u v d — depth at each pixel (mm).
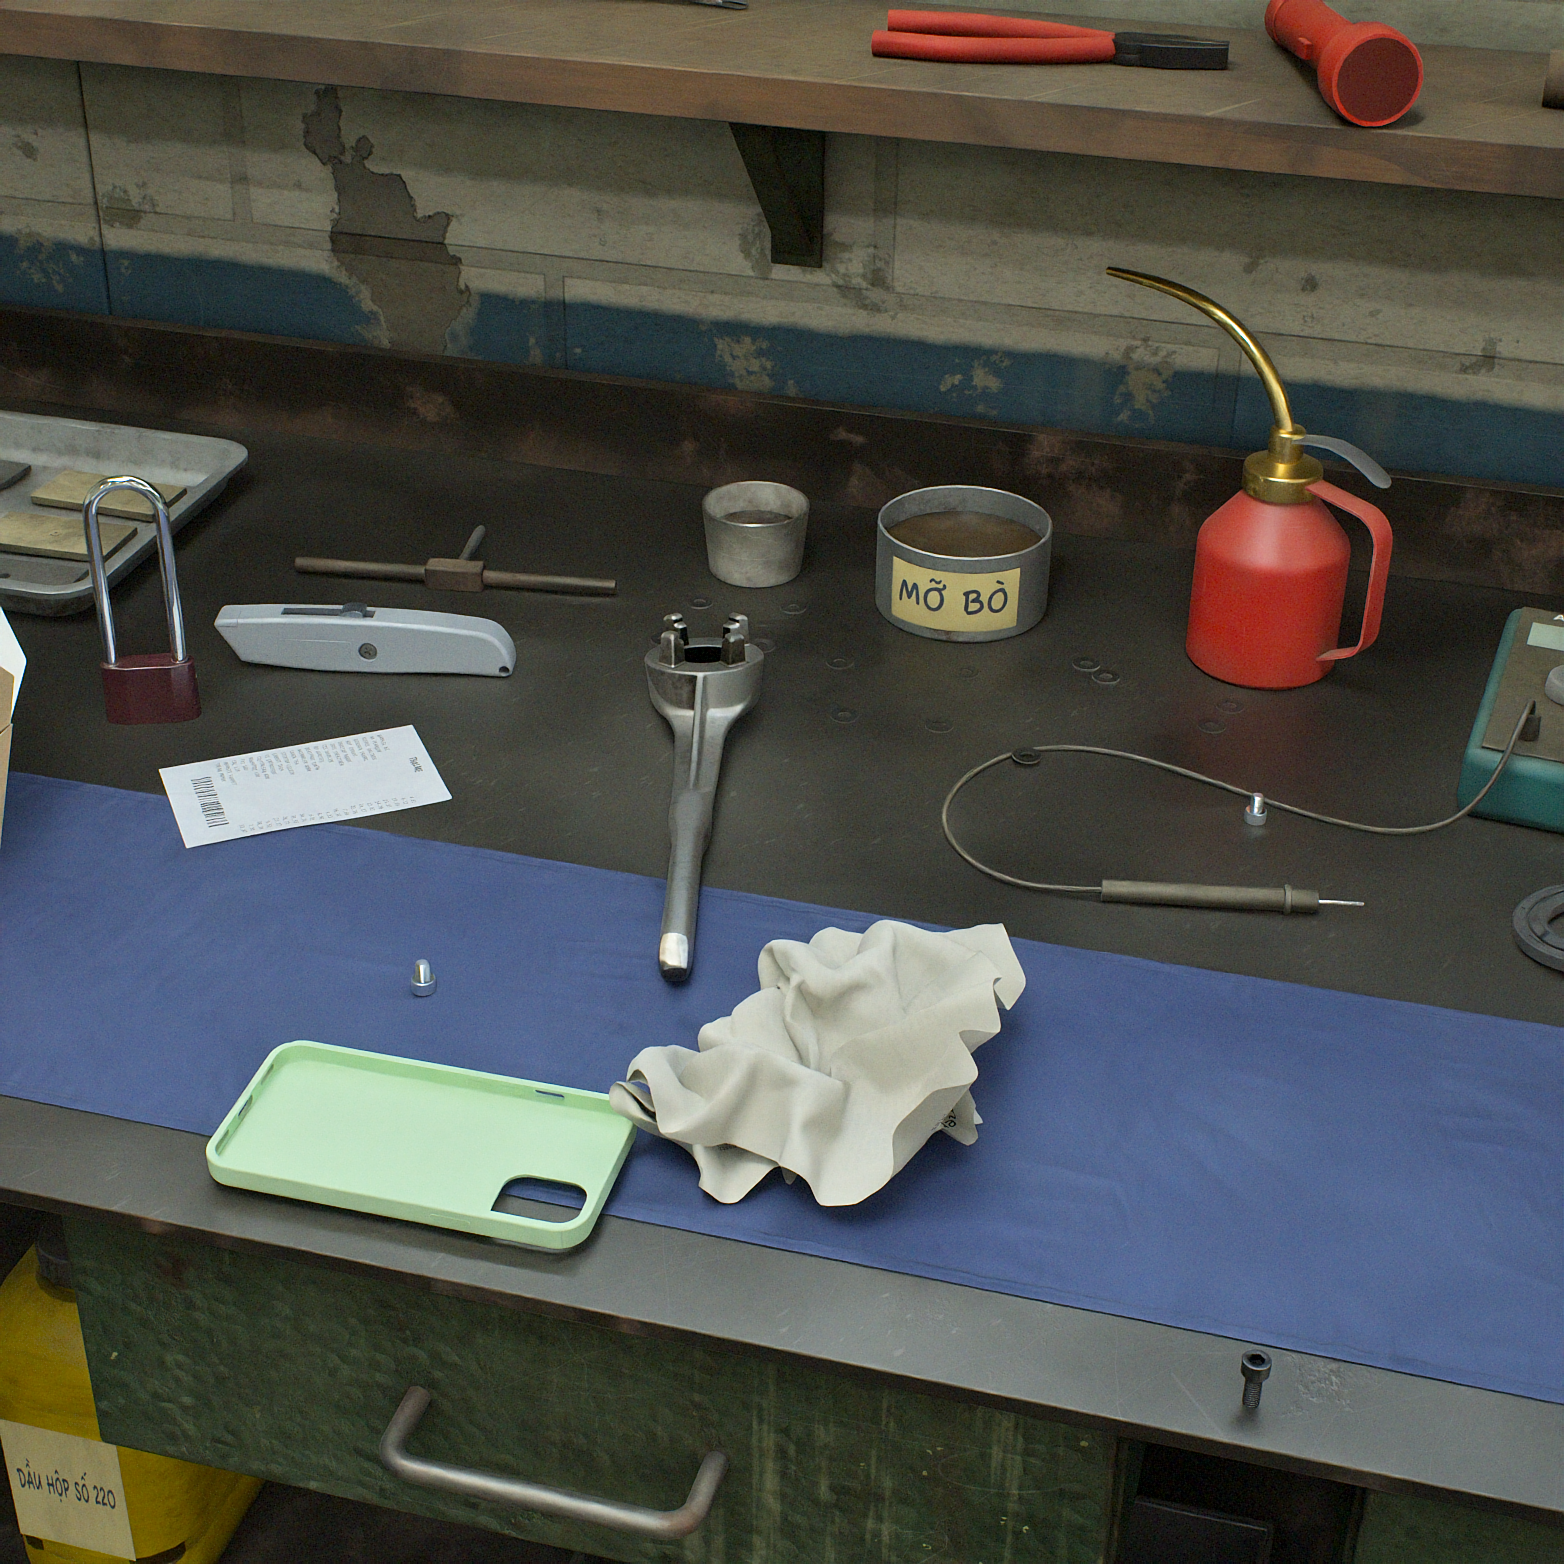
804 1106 906
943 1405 878
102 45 1276
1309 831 1152
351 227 1480
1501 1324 870
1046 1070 991
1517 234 1298
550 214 1441
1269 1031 1016
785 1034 961
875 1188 897
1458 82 1197
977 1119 962
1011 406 1423
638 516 1441
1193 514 1402
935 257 1391
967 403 1430
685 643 1234
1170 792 1181
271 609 1265
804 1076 911
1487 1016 1027
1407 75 1115
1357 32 1112
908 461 1434
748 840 1138
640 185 1417
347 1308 937
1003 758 1202
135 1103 965
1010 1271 889
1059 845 1139
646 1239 902
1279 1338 862
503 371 1476
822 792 1176
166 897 1089
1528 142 1111
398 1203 898
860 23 1278
